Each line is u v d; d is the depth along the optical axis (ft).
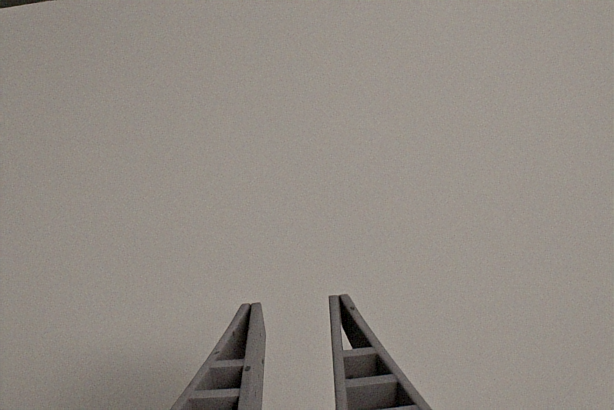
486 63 0.947
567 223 0.738
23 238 0.818
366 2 1.079
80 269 0.777
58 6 1.174
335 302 0.436
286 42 1.029
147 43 1.067
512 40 0.976
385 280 0.722
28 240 0.815
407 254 0.742
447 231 0.756
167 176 0.867
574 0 1.028
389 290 0.713
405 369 0.644
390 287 0.715
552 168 0.798
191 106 0.954
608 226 0.725
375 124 0.889
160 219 0.819
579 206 0.752
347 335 0.439
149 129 0.931
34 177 0.890
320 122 0.904
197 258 0.773
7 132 0.959
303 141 0.883
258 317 0.433
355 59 0.984
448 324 0.673
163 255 0.781
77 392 0.663
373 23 1.039
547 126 0.848
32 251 0.803
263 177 0.848
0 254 0.803
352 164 0.846
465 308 0.683
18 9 1.185
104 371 0.679
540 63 0.934
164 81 0.998
